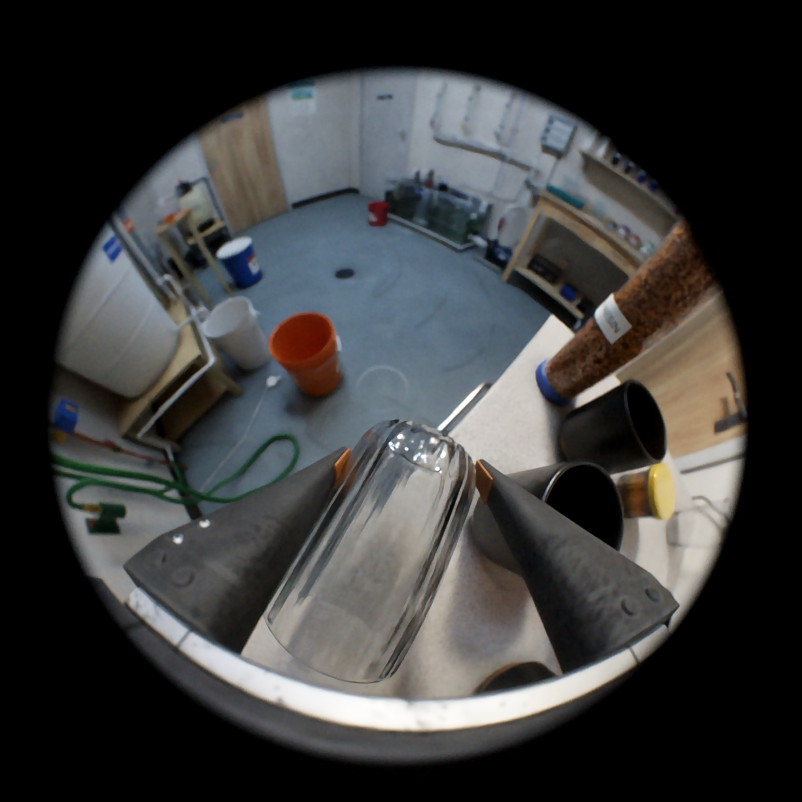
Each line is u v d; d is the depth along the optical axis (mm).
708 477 175
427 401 1190
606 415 136
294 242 1773
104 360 386
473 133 1001
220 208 1490
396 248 1770
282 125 1042
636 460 114
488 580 154
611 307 120
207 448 990
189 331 780
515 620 138
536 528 50
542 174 992
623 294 108
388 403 1168
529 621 137
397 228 1961
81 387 385
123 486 331
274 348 877
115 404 607
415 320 1407
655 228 619
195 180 992
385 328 1361
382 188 2170
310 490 65
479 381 1266
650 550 157
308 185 2017
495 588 151
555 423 214
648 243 710
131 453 562
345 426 1105
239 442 1023
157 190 743
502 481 79
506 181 1257
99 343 337
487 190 1452
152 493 452
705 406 248
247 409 1094
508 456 197
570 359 179
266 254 1683
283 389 1154
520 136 804
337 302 1429
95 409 453
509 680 92
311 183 2015
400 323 1386
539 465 195
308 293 1456
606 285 1302
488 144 991
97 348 337
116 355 428
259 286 1482
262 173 1478
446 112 905
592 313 1128
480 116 807
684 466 250
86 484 209
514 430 207
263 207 1889
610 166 489
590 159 608
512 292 1660
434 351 1320
